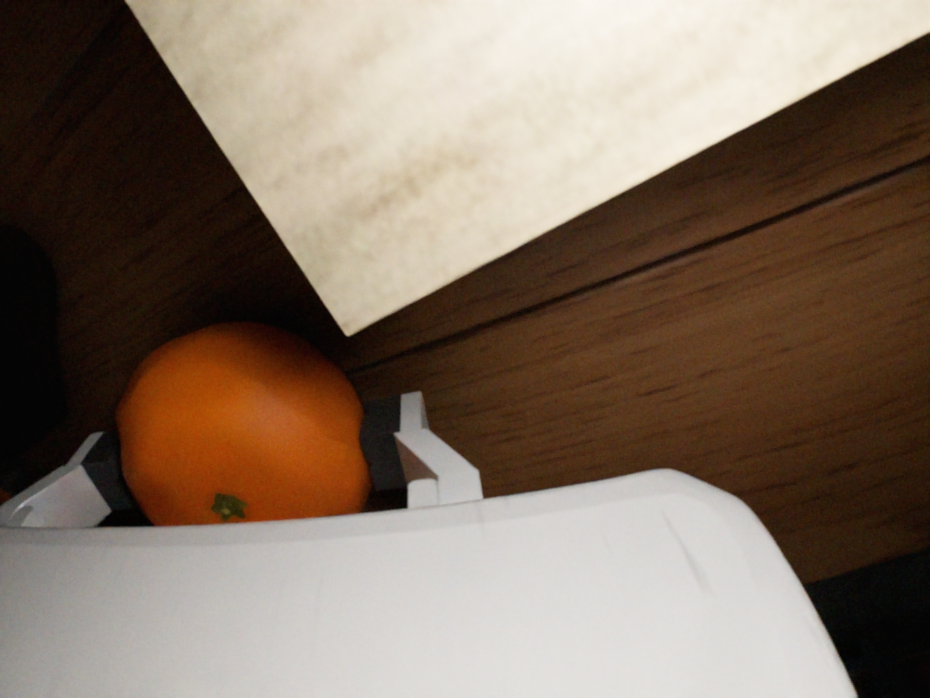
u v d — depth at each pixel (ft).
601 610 0.178
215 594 0.225
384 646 0.187
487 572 0.209
